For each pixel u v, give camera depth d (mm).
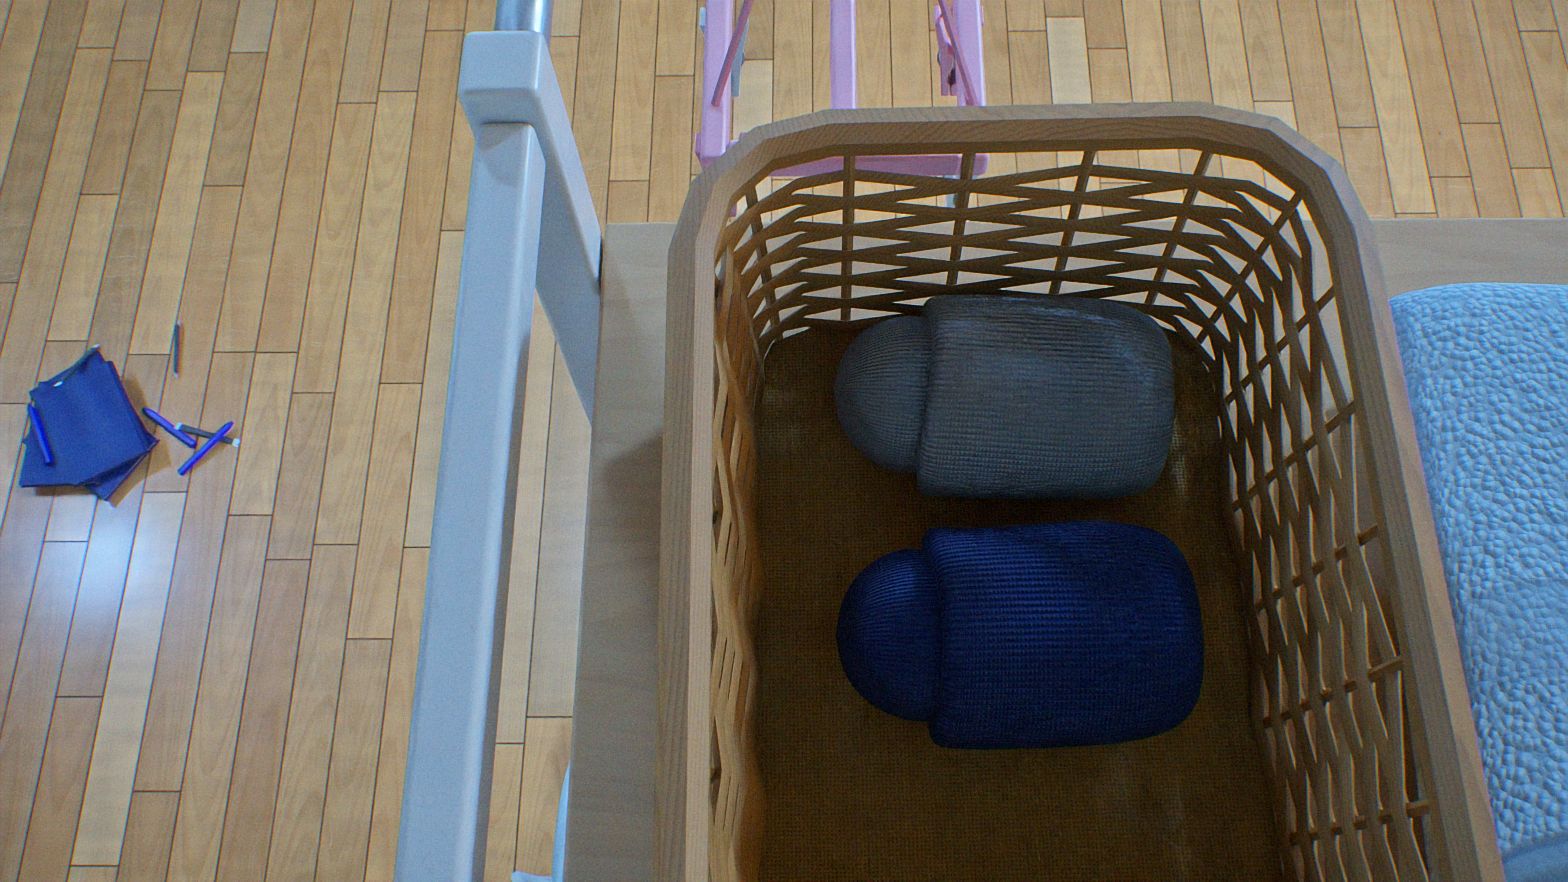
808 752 382
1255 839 371
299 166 2545
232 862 2073
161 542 2269
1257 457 382
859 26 2648
